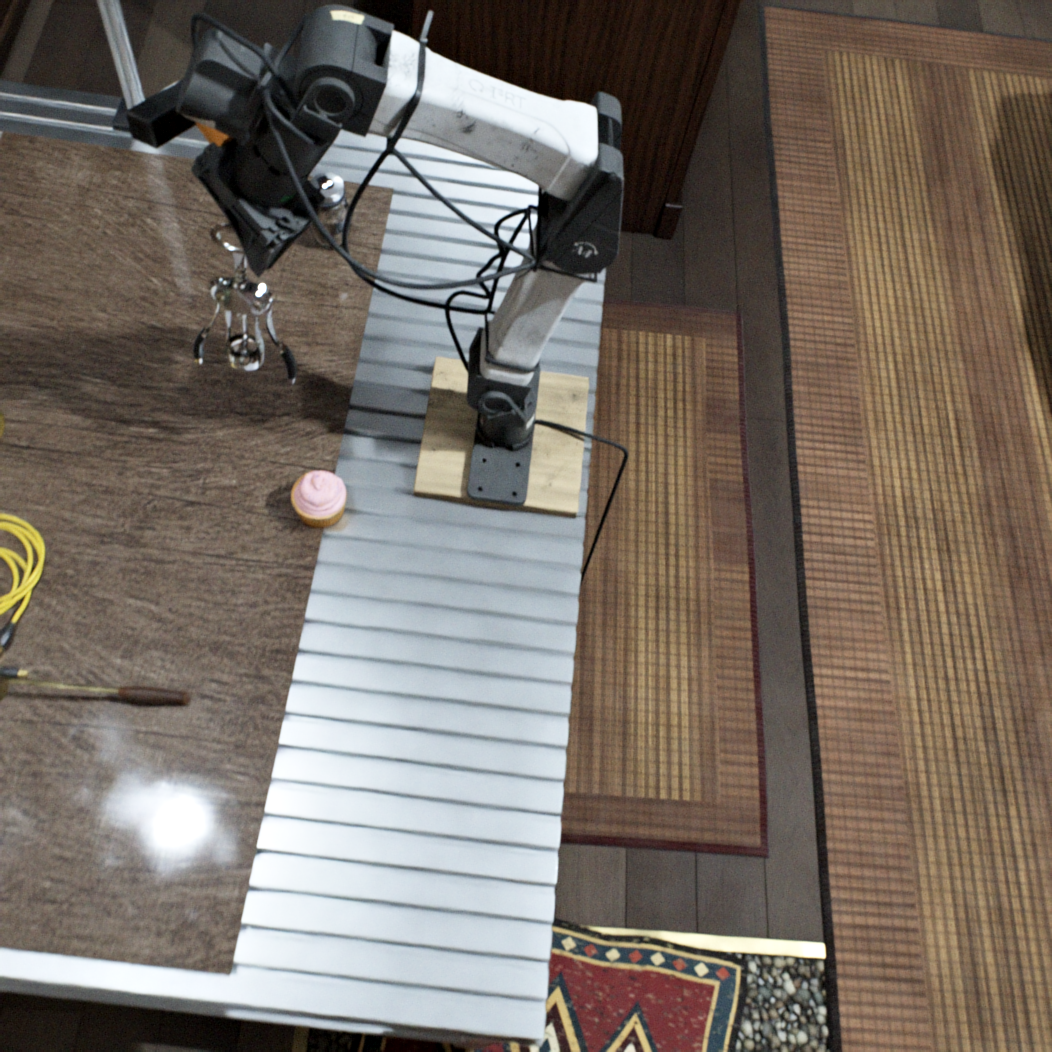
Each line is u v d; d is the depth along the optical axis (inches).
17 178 55.62
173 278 53.65
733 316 97.01
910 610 85.11
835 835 76.38
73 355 51.06
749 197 104.17
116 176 56.29
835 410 93.31
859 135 109.25
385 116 32.49
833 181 105.93
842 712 80.67
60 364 50.76
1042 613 86.10
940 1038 70.89
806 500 88.86
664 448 89.89
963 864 76.29
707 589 84.29
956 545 88.24
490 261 42.38
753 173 105.69
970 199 106.57
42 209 54.85
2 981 39.26
